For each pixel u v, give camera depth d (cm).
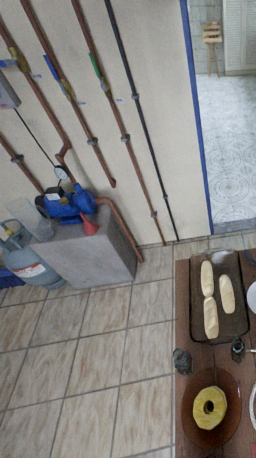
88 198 133.3
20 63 95.3
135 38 100.7
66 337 149.2
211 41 394.7
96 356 142.5
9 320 155.5
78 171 138.4
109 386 133.1
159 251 191.1
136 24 97.6
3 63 92.4
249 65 427.4
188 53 107.9
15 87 104.7
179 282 78.9
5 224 154.9
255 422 55.1
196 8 381.4
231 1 361.0
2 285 166.4
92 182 145.3
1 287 167.1
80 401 128.6
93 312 159.4
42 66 101.4
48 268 153.3
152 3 94.0
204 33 385.4
